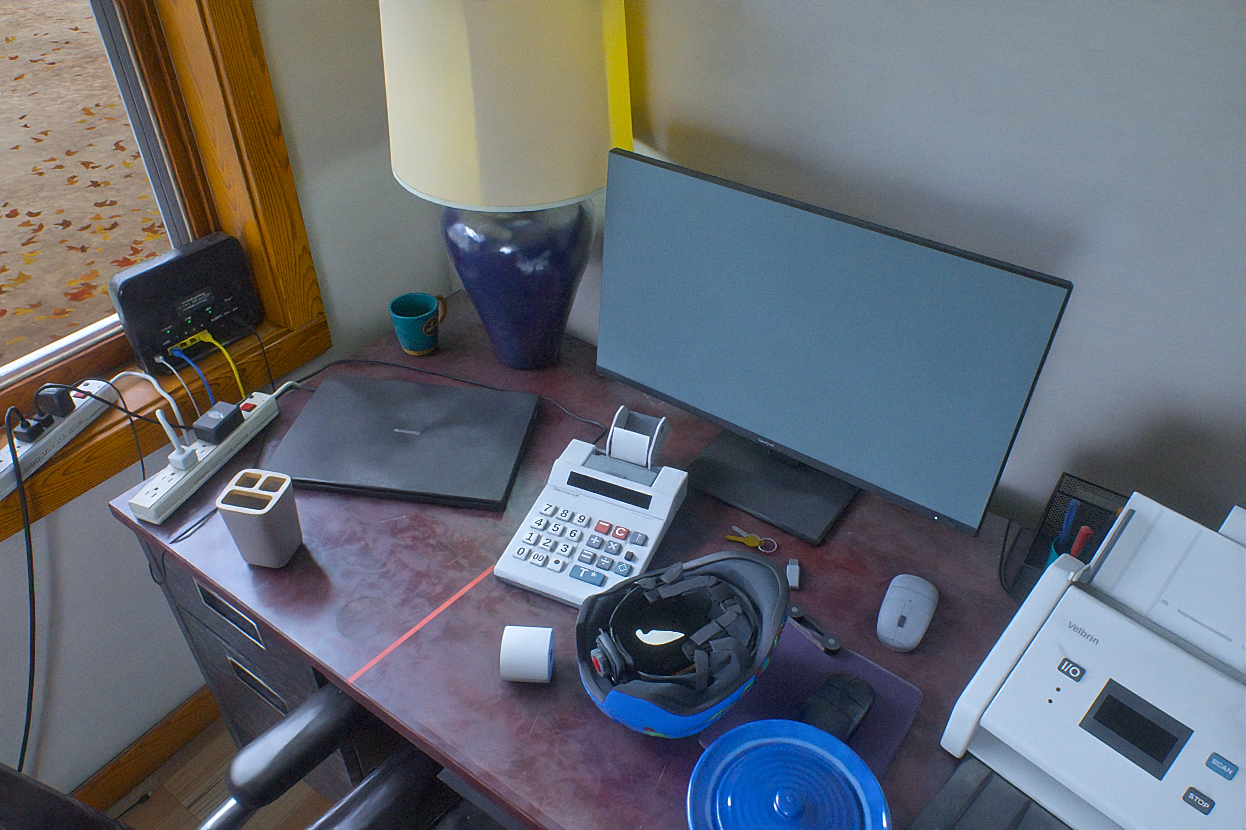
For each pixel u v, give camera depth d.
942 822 0.970
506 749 1.053
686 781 1.024
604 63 1.250
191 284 1.554
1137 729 0.916
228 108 1.442
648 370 1.389
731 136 1.419
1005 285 1.016
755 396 1.290
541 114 1.225
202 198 1.598
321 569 1.263
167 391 1.544
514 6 1.141
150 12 1.402
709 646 1.005
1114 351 1.239
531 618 1.199
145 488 1.334
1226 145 1.041
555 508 1.305
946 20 1.149
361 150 1.692
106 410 1.504
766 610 1.041
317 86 1.562
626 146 1.369
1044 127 1.145
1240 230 1.077
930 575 1.262
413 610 1.208
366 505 1.361
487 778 1.025
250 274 1.669
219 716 1.926
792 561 1.272
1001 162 1.198
